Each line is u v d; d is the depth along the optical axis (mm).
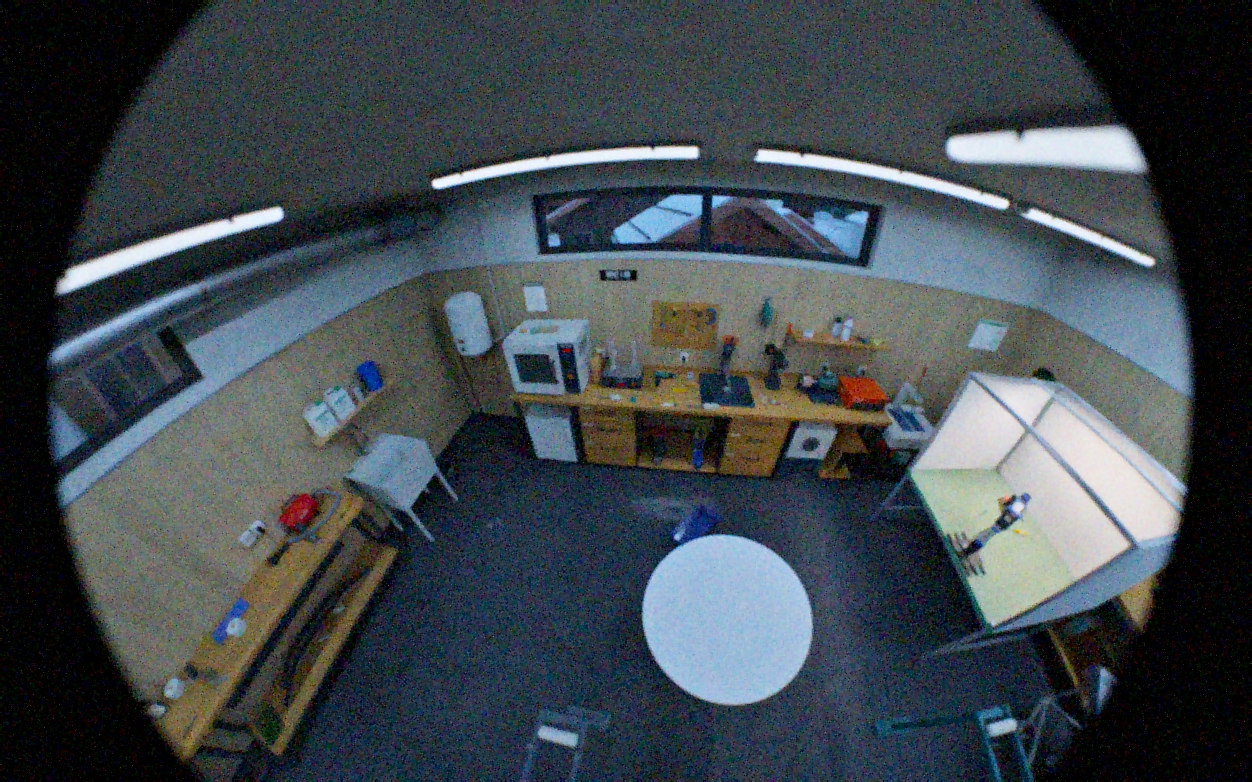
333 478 2010
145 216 322
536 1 221
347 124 429
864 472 2913
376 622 1869
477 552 2469
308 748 1034
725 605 1441
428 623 1926
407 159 906
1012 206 1184
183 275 753
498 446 3580
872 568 2073
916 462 1936
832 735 1211
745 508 2741
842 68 339
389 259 2425
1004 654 1214
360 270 2138
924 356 2460
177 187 306
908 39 210
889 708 1239
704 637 1317
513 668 1718
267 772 804
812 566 2193
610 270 2613
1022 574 1140
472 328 2809
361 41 208
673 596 1510
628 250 2568
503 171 1408
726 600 1463
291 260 1266
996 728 568
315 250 1400
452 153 1001
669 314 2755
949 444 1810
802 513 2622
